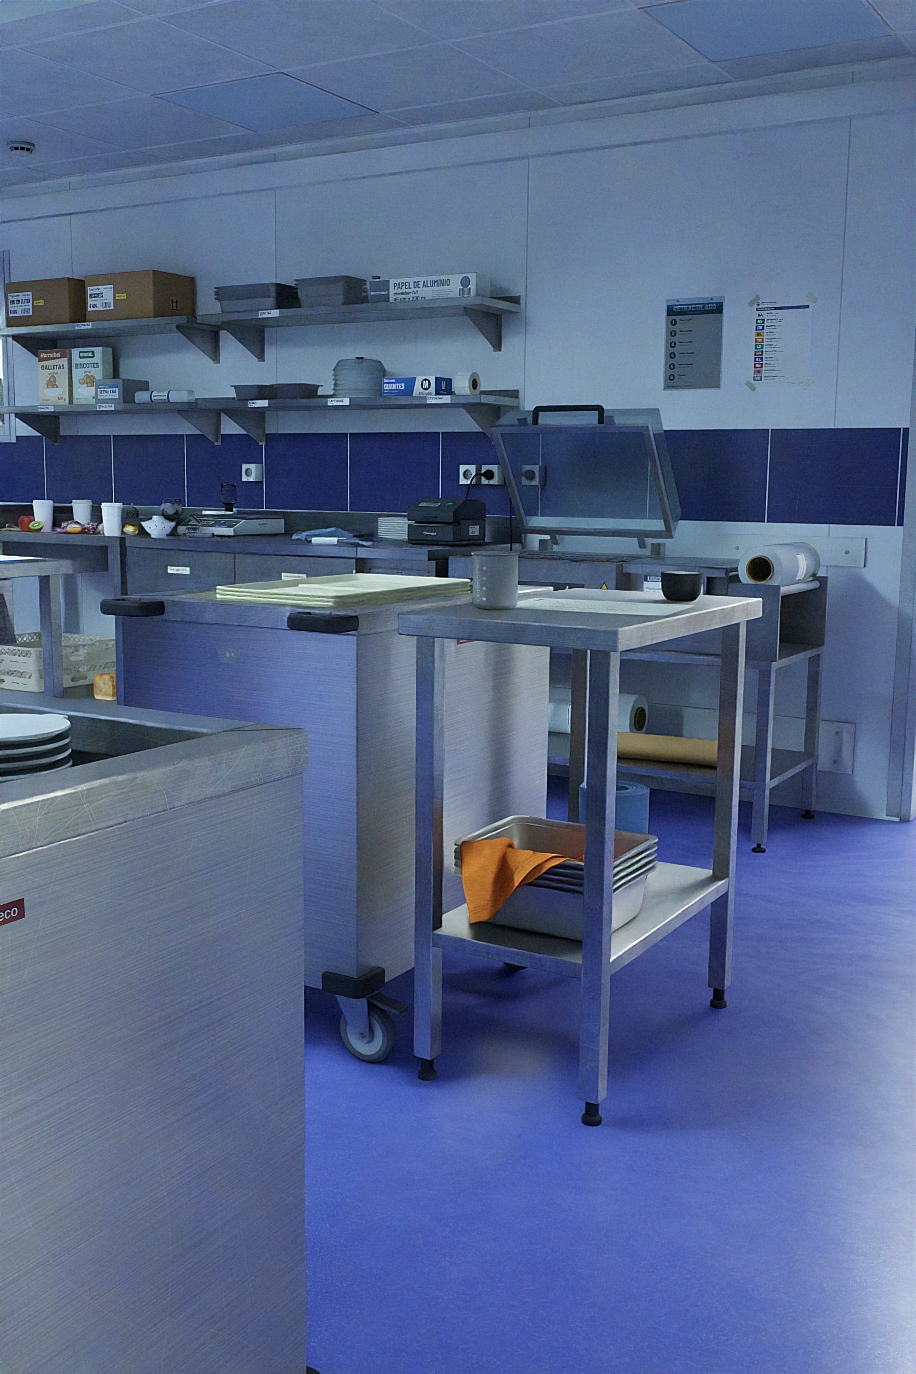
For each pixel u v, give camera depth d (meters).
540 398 5.205
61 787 1.072
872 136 4.471
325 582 3.133
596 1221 2.129
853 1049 2.786
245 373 5.915
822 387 4.655
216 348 5.973
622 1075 2.652
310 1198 2.187
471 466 5.339
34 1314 1.093
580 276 5.059
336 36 4.249
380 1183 2.236
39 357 6.334
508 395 5.260
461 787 2.866
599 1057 2.414
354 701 2.511
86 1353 1.148
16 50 4.426
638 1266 2.008
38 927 1.060
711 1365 1.785
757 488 4.815
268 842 1.300
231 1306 1.314
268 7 3.993
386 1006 2.644
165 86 4.816
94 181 6.222
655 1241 2.075
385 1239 2.072
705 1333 1.852
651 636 2.384
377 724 2.572
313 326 5.702
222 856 1.244
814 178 4.582
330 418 5.715
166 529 5.401
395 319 5.458
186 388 6.096
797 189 4.615
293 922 1.346
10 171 6.198
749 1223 2.128
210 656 2.677
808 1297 1.936
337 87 4.804
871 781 4.736
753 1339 1.840
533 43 4.295
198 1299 1.270
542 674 3.142
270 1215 1.356
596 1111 2.445
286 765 1.307
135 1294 1.194
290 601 2.714
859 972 3.225
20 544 5.886
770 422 4.762
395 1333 1.844
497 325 5.251
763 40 4.223
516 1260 2.020
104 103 5.038
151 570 5.373
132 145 5.683
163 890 1.179
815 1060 2.731
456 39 4.258
